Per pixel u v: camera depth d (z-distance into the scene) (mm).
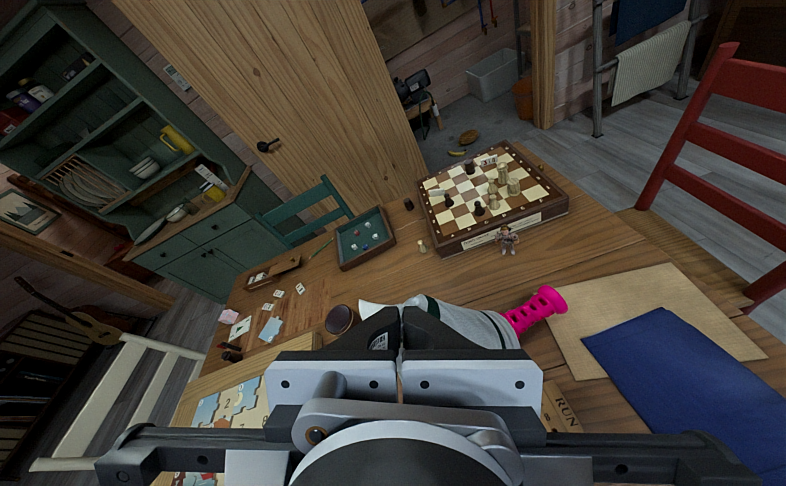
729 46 510
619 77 1454
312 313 775
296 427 61
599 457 66
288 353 87
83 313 2338
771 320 842
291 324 785
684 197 1200
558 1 1422
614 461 66
